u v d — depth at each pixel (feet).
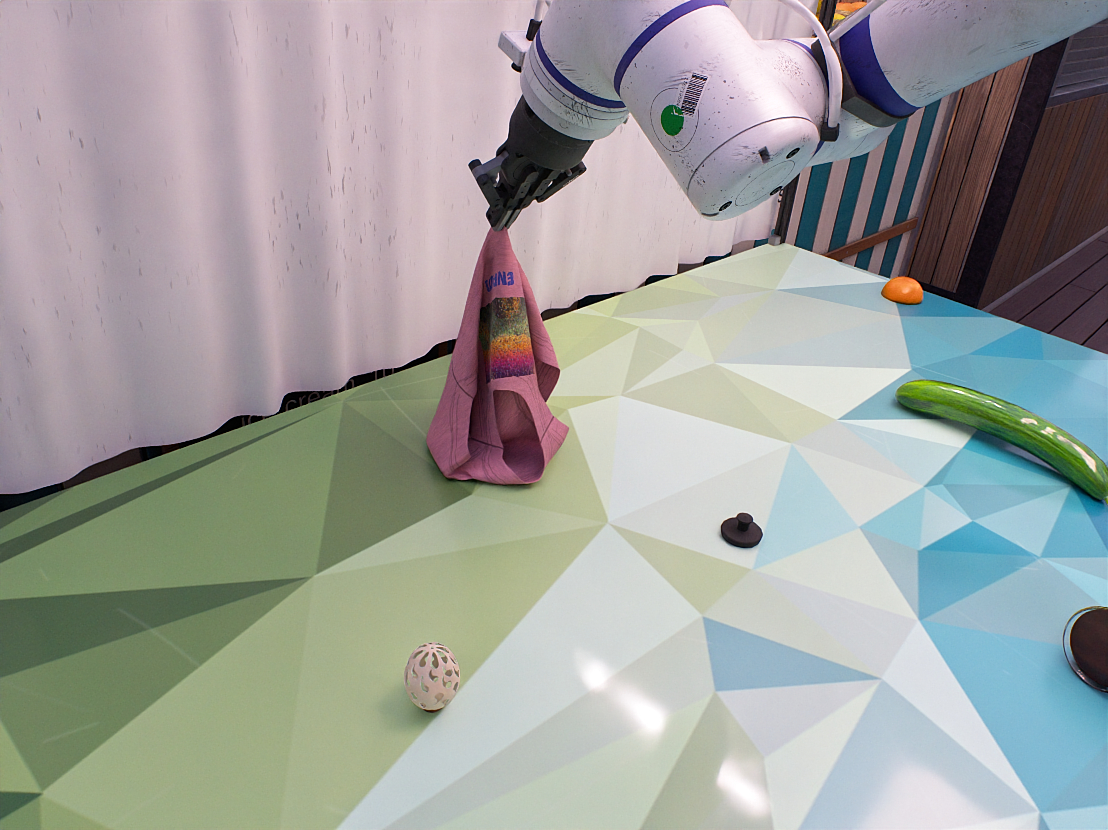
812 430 3.600
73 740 2.036
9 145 2.387
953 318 4.813
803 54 2.026
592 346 4.132
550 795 2.017
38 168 2.476
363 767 2.042
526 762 2.091
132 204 2.690
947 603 2.715
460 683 2.288
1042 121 10.381
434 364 3.847
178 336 2.971
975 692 2.396
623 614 2.564
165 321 2.920
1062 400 4.029
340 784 1.997
